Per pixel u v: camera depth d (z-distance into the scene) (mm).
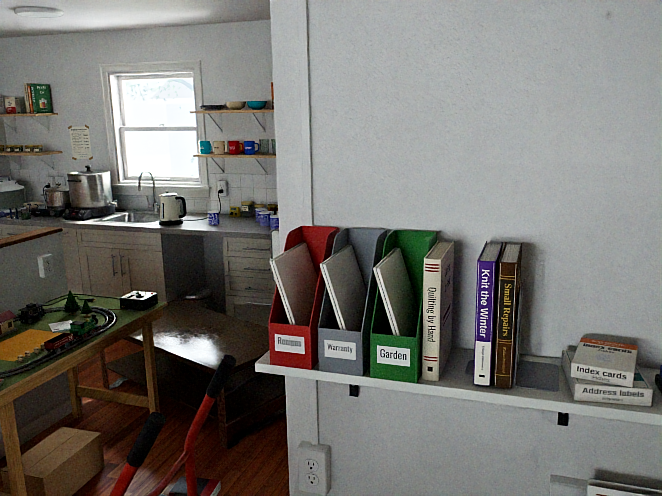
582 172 1181
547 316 1262
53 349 2688
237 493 2919
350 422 1469
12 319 3013
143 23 4579
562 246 1222
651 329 1202
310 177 1352
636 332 1213
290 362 1248
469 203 1263
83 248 4814
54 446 2997
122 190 5260
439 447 1407
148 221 5105
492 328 1121
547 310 1260
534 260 1246
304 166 1350
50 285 3518
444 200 1279
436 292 1137
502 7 1163
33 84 5092
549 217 1218
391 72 1256
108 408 3766
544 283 1250
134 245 4649
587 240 1205
